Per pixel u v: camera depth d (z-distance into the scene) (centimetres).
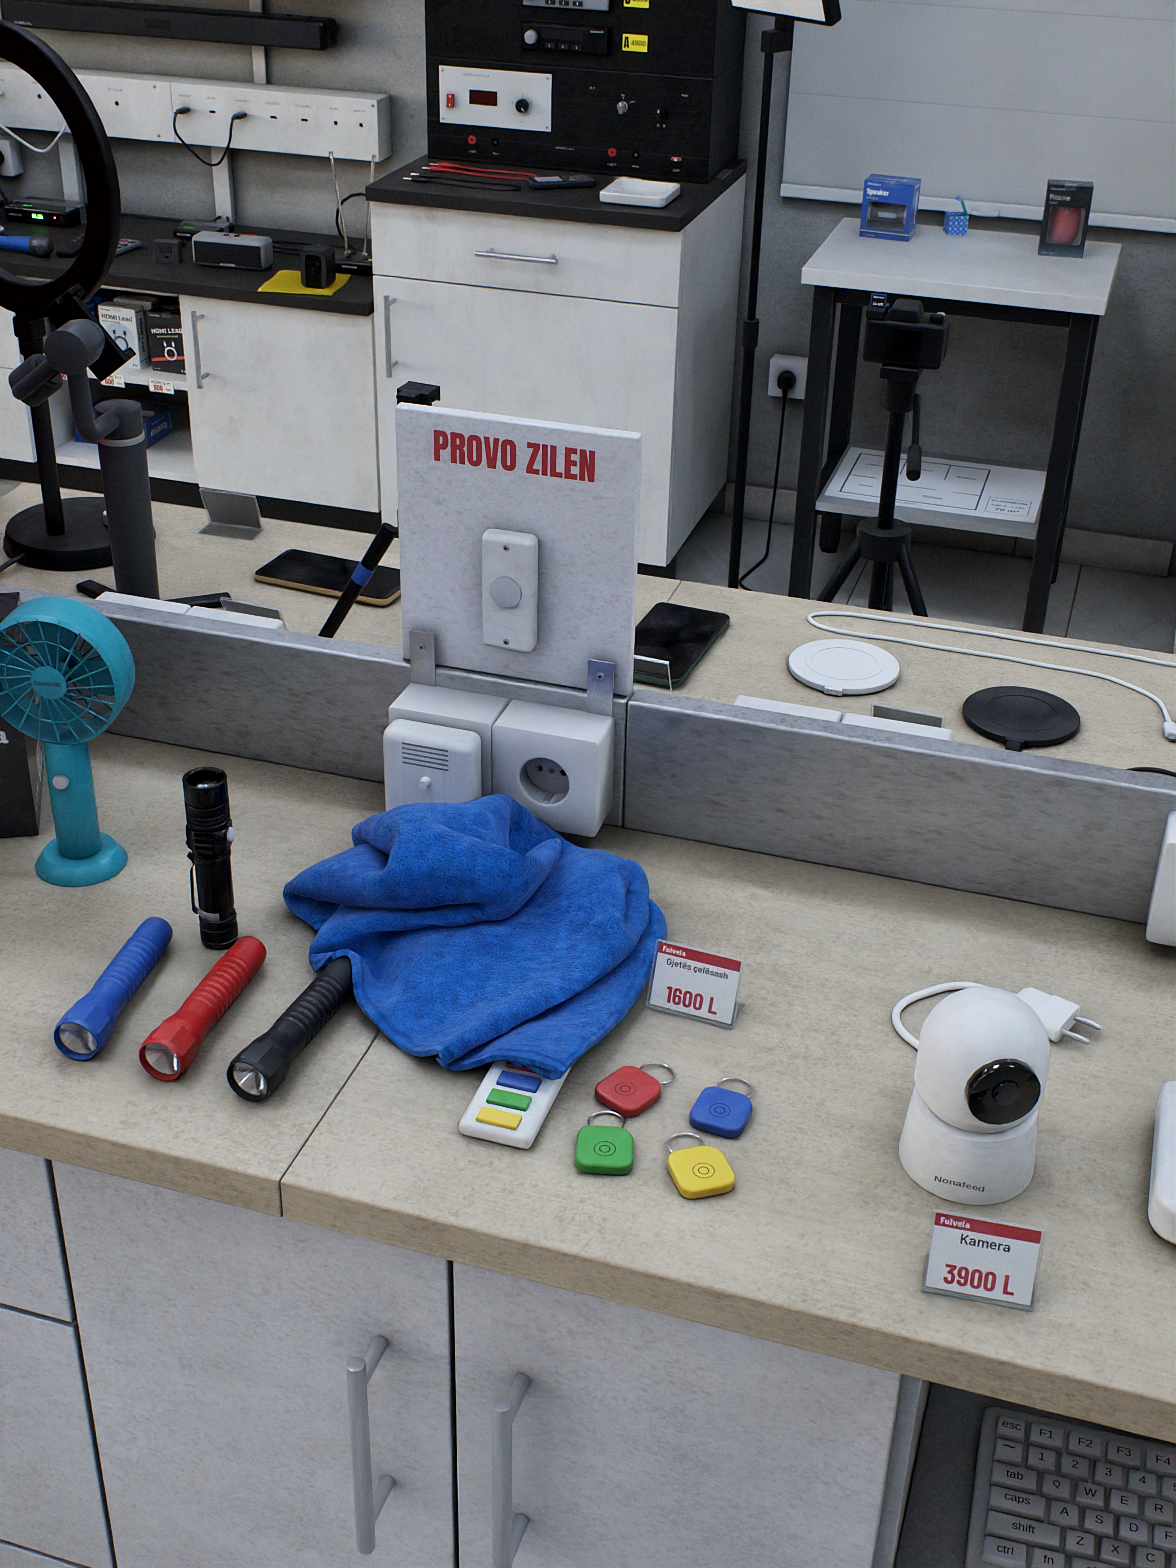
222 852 123.6
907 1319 99.8
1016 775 129.8
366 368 392.3
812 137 385.1
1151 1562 117.2
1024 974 127.0
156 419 436.1
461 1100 114.5
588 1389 111.8
